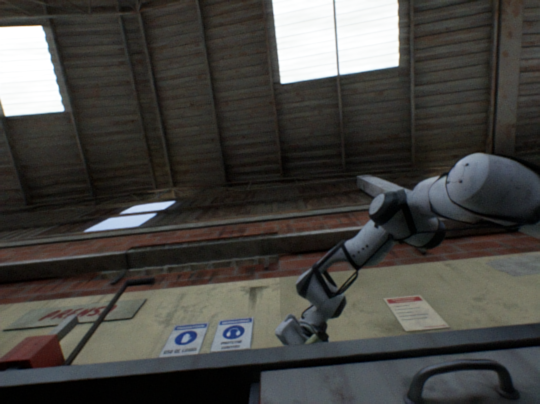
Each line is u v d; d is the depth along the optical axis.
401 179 6.905
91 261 2.547
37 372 0.420
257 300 1.852
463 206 0.535
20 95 7.389
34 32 7.226
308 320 1.026
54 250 3.425
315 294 1.005
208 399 0.404
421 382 0.312
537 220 0.476
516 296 1.599
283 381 0.367
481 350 0.385
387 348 0.391
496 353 0.373
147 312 1.856
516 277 1.780
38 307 2.079
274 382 0.367
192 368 0.395
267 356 0.401
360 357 0.388
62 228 5.844
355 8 6.549
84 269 2.564
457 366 0.308
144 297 2.052
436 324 1.445
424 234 0.803
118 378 0.398
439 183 0.693
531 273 1.799
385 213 0.800
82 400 0.406
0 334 1.794
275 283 2.041
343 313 1.623
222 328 1.603
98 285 2.361
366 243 0.924
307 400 0.337
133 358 1.455
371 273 2.029
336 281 1.975
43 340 0.826
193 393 0.402
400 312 1.568
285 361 0.390
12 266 2.562
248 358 0.402
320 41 6.845
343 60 6.842
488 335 0.394
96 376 0.400
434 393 0.328
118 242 3.458
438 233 0.805
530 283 1.703
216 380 0.397
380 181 5.323
